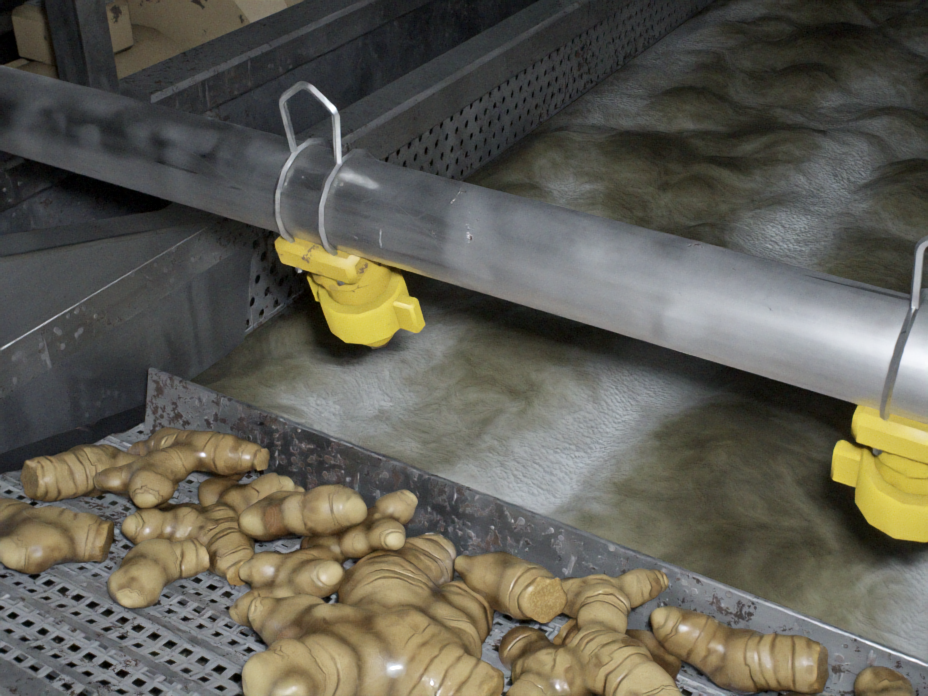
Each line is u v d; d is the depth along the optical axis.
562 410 0.733
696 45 1.324
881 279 0.862
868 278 0.862
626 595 0.529
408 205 0.380
